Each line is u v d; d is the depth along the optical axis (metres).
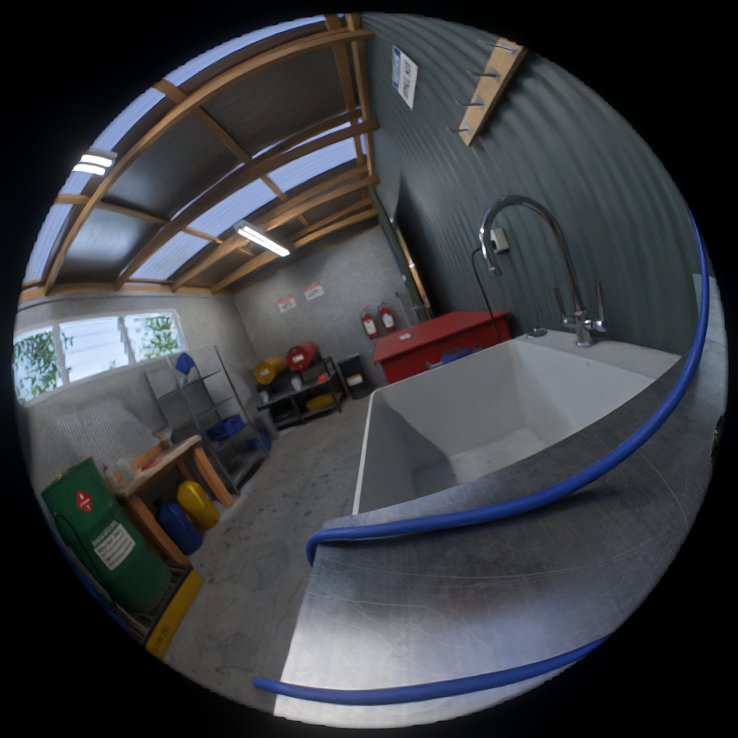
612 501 0.115
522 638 0.068
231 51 0.376
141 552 0.838
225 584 1.054
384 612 0.120
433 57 0.385
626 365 0.303
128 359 1.779
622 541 0.083
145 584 0.710
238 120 1.012
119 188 0.861
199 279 2.996
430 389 0.776
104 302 1.529
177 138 0.844
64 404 0.967
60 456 0.801
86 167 0.330
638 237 0.249
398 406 0.792
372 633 0.106
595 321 0.397
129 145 0.601
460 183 0.825
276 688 0.058
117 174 0.630
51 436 0.762
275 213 2.350
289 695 0.054
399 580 0.143
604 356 0.369
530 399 0.709
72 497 0.558
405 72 0.580
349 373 3.793
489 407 0.771
